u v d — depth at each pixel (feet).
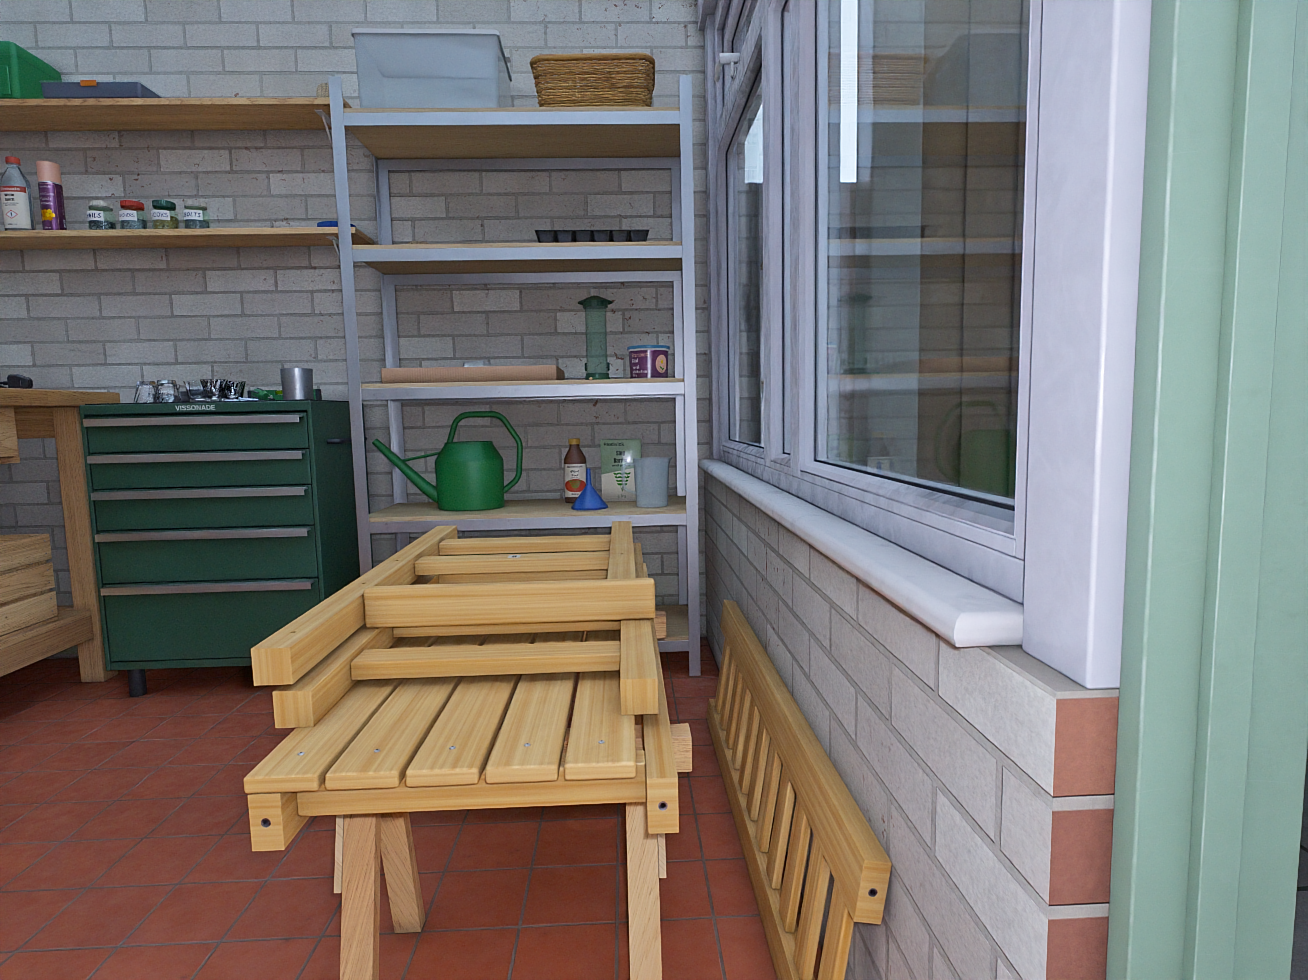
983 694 1.869
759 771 4.329
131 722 6.430
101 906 3.981
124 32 7.603
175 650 6.907
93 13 7.572
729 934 3.666
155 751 5.851
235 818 4.836
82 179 7.734
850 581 2.961
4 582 6.416
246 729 6.232
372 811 2.580
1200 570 1.458
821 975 2.888
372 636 3.499
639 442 7.817
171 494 6.669
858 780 2.923
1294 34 1.325
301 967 3.506
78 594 7.359
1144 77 1.424
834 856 2.846
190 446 6.718
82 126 7.557
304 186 7.835
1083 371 1.536
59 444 7.200
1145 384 1.448
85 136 7.692
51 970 3.521
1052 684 1.590
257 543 6.835
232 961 3.554
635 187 7.980
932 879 2.220
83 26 7.581
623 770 2.487
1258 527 1.419
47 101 7.030
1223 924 1.505
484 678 3.313
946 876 2.120
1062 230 1.596
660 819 2.511
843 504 3.478
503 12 7.738
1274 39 1.324
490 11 7.732
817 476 3.953
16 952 3.646
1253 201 1.353
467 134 7.174
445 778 2.464
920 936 2.326
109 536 6.685
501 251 6.786
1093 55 1.478
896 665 2.474
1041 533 1.707
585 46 7.808
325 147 7.803
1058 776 1.569
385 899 3.989
